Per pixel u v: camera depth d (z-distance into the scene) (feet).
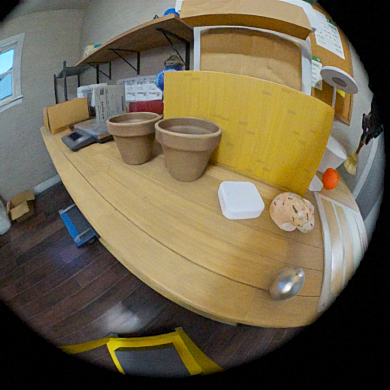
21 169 3.323
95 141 1.382
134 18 1.911
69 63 3.651
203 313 1.266
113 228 0.536
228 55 0.649
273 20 0.258
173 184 0.818
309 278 0.183
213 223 0.574
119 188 0.770
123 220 0.580
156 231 0.542
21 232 2.342
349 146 0.660
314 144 0.490
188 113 0.978
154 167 0.971
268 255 0.381
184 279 0.355
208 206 0.670
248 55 0.574
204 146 0.633
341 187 0.602
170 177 0.877
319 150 0.472
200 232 0.536
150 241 0.497
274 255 0.371
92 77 3.712
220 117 0.846
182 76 0.871
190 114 0.971
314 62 0.673
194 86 0.857
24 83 2.419
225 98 0.770
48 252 2.256
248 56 0.577
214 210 0.642
